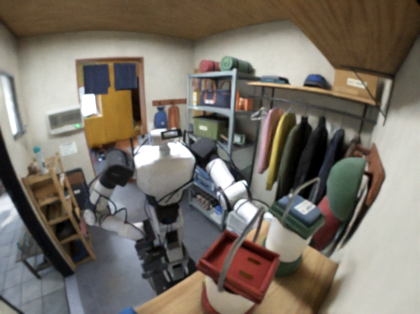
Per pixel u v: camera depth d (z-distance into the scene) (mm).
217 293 184
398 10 93
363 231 268
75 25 1007
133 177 702
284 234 268
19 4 391
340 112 915
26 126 1058
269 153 1455
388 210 175
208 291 204
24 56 896
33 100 1154
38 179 1003
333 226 507
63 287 1230
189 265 1528
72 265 1416
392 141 275
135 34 1565
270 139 1422
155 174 666
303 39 1102
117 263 1630
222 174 738
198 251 1880
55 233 1335
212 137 1837
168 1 949
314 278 294
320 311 227
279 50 1313
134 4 923
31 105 1158
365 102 758
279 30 1220
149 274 609
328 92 911
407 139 171
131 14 1090
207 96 1768
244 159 2129
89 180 1942
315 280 290
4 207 2065
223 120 1796
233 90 1361
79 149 1721
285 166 1164
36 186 1069
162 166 679
